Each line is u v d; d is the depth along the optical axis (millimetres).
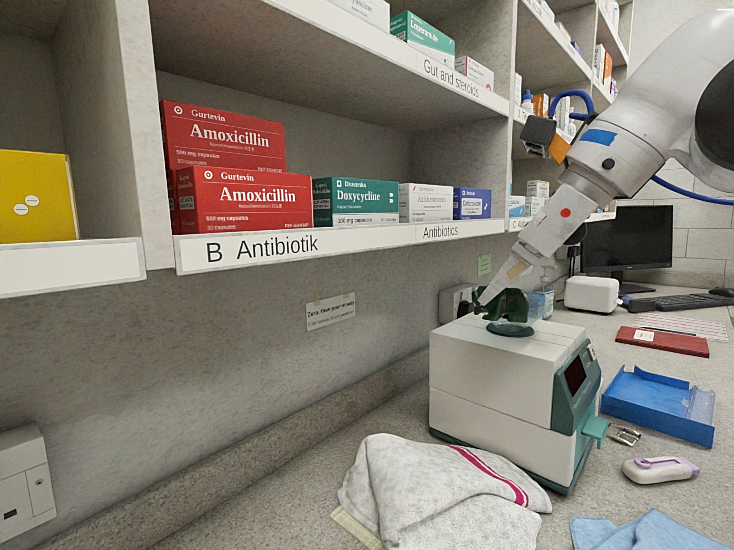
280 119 536
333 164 621
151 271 434
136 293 424
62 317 376
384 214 429
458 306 925
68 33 291
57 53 328
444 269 946
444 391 617
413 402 773
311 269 616
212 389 504
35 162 202
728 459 580
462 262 1016
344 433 669
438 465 481
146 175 227
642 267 1792
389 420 708
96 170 286
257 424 564
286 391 600
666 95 351
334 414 663
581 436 546
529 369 513
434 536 419
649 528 434
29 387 362
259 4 288
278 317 575
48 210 208
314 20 310
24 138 337
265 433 557
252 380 550
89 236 334
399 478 460
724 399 760
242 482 532
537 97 807
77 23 269
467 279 1048
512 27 606
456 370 595
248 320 536
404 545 413
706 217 1767
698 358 969
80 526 395
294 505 505
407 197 465
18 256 187
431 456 504
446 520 431
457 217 569
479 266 1097
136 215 231
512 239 1278
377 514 470
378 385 753
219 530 467
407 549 408
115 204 261
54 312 371
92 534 398
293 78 446
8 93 327
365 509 477
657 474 527
